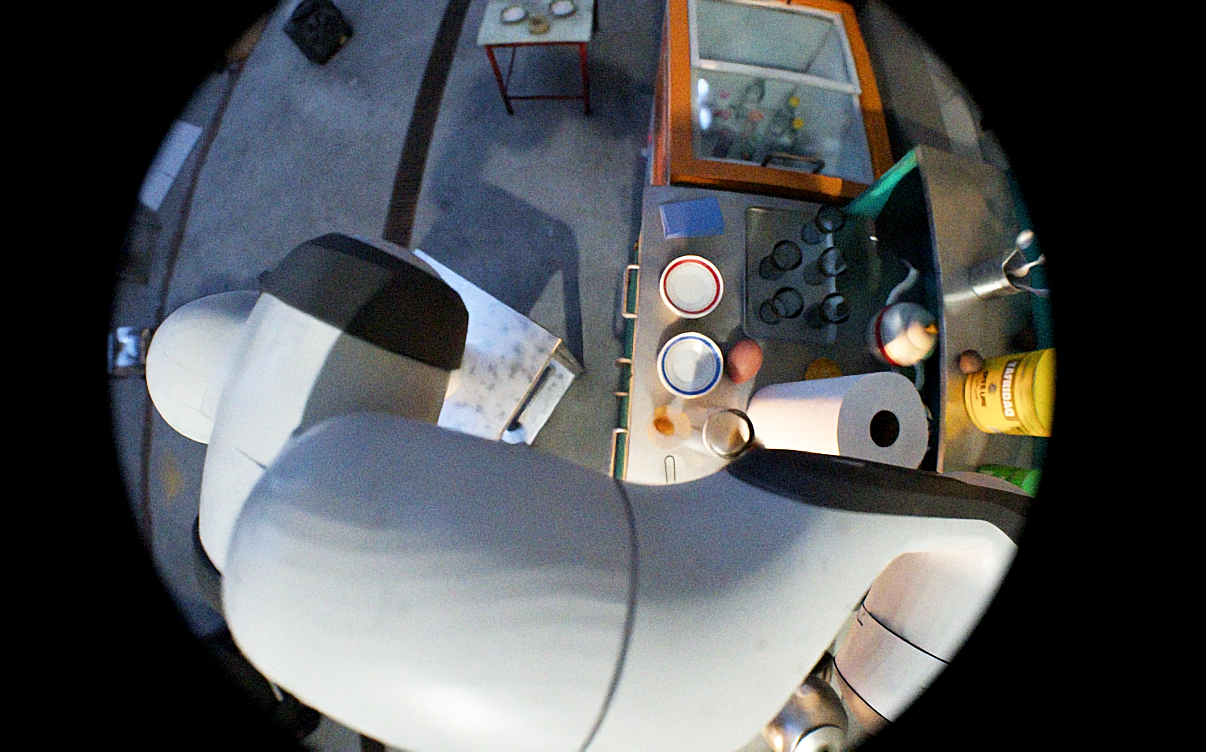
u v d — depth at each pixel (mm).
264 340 135
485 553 84
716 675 86
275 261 1703
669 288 658
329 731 1439
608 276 1571
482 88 1715
